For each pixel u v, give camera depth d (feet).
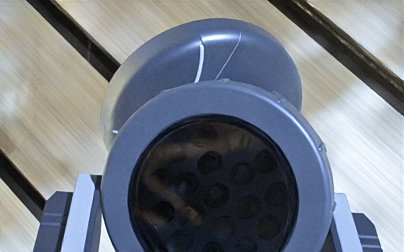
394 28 1.209
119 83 0.811
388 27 1.212
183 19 1.366
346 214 0.716
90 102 1.451
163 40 0.803
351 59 1.257
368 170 1.227
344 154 1.243
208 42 0.800
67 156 1.473
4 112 1.537
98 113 1.443
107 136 0.837
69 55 1.471
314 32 1.273
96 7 1.443
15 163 1.525
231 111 0.674
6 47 1.535
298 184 0.668
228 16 1.329
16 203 1.522
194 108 0.680
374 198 1.222
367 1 1.227
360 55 3.768
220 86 0.674
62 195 0.723
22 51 1.518
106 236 1.436
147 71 0.794
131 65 0.808
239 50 0.813
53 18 1.497
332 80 1.251
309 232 0.669
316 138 0.681
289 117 0.665
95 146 1.446
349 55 1.277
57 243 0.664
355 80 1.235
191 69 0.800
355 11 1.235
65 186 1.475
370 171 1.225
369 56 1.231
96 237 0.705
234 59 0.814
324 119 1.257
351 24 1.238
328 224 0.667
